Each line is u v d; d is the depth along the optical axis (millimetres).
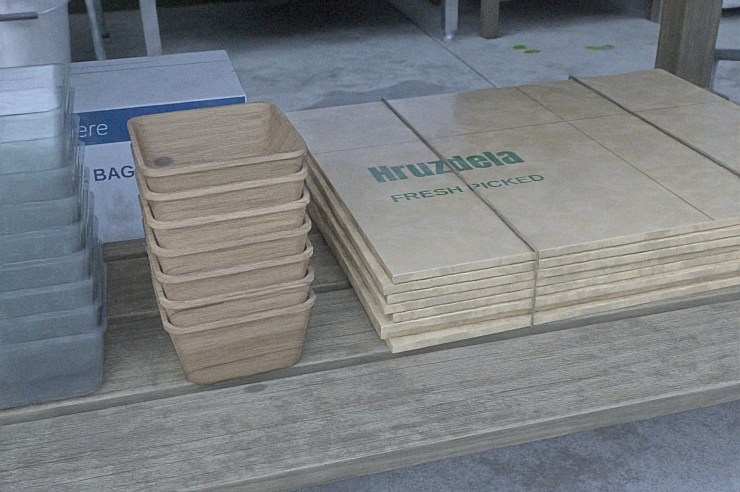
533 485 881
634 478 887
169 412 645
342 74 2126
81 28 2574
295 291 646
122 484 580
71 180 847
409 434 619
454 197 800
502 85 2029
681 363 688
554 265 717
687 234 747
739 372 676
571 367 686
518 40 2373
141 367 696
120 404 669
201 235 602
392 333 709
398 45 2349
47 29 2074
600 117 980
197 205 591
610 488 875
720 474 890
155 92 865
